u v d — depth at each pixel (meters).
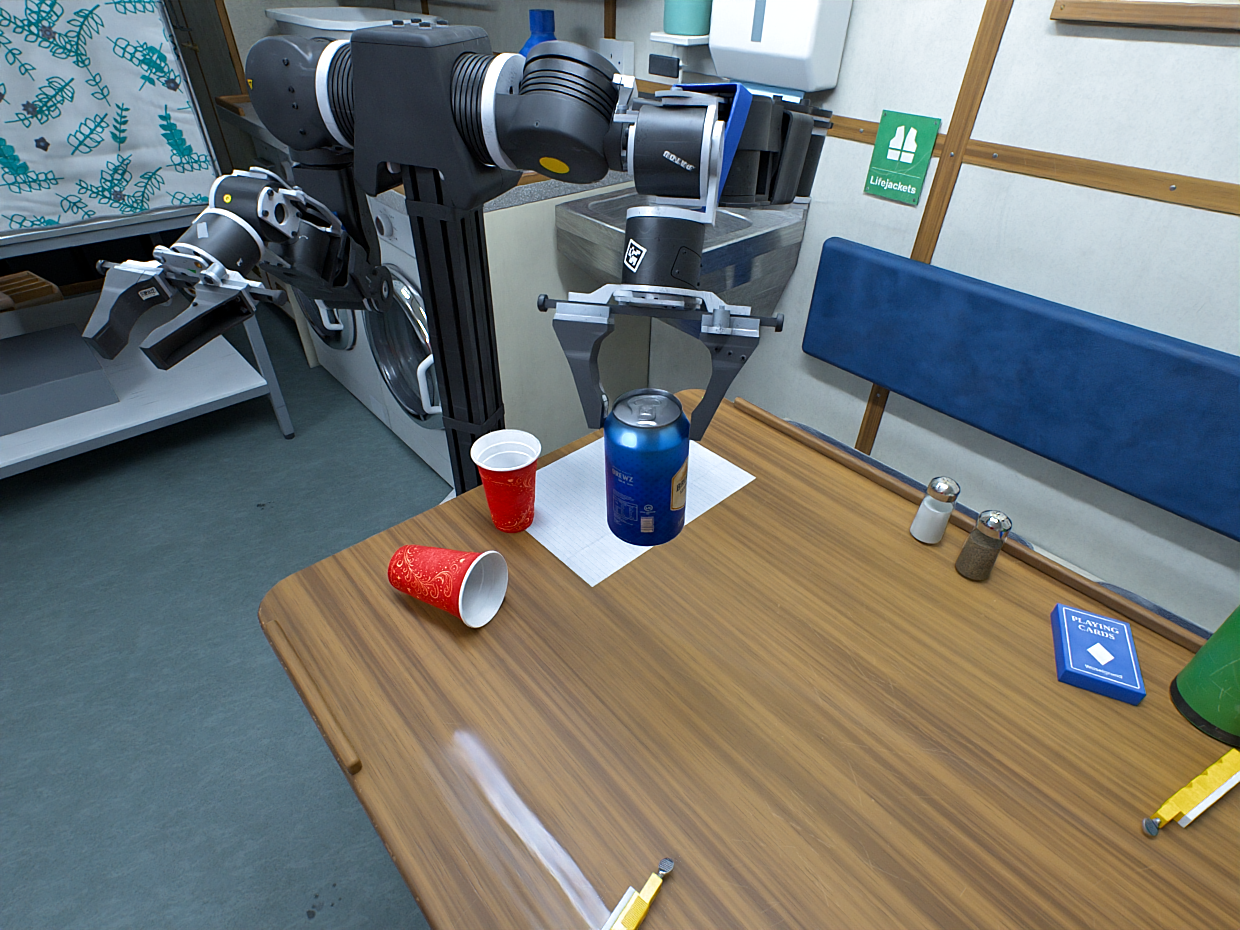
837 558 0.788
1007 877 0.518
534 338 1.640
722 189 0.500
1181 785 0.580
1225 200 0.921
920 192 1.215
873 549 0.801
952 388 1.261
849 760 0.589
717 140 0.436
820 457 0.948
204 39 2.163
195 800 1.278
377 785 0.562
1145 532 1.158
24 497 1.959
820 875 0.515
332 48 0.680
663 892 0.503
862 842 0.535
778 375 1.632
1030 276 1.134
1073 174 1.034
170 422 1.944
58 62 1.440
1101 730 0.619
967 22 1.063
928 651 0.684
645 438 0.478
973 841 0.538
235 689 1.468
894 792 0.567
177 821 1.248
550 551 0.786
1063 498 1.238
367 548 0.784
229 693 1.460
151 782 1.304
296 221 0.669
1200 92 0.901
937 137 1.156
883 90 1.195
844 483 0.902
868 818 0.550
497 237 1.437
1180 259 0.981
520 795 0.558
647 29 1.526
